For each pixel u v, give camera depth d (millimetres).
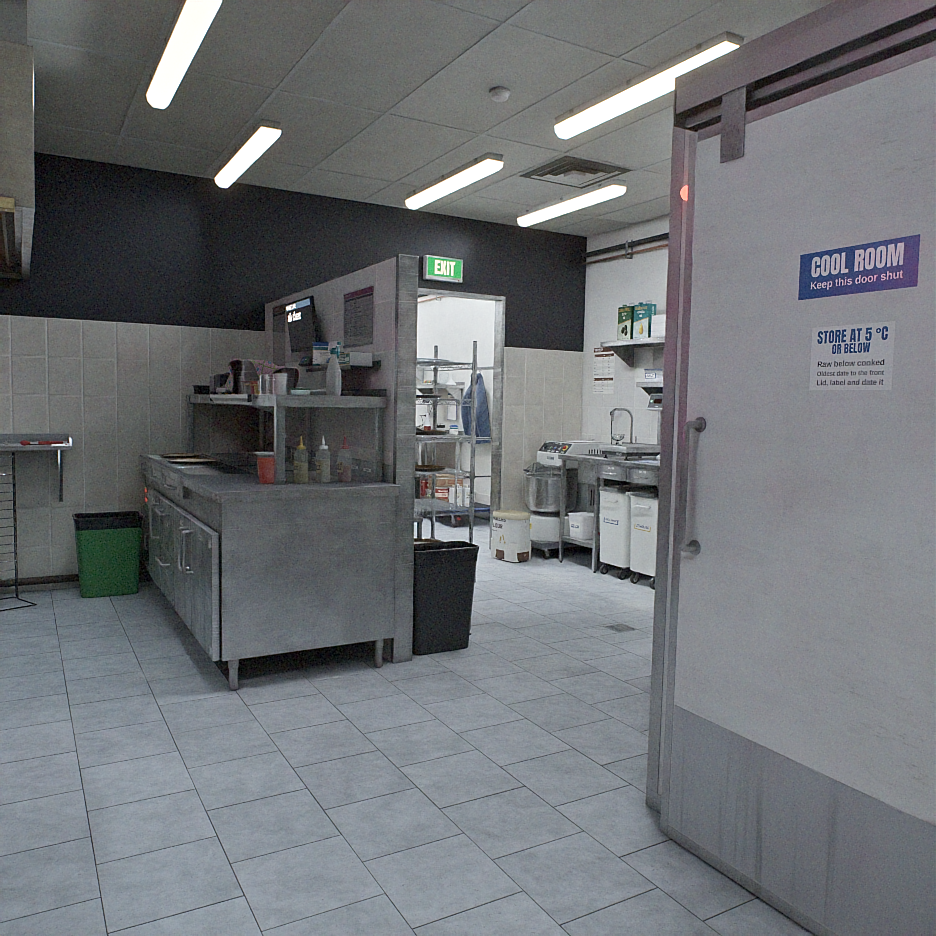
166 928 1908
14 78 3034
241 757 2846
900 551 1716
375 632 3793
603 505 6046
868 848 1790
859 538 1800
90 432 5289
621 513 5868
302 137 4659
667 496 2457
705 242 2186
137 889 2058
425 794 2609
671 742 2338
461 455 9349
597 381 7129
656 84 3592
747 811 2094
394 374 3829
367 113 4250
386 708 3338
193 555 3751
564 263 7117
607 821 2459
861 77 1767
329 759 2848
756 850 2069
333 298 4550
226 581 3418
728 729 2148
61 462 5212
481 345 8896
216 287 5627
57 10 3155
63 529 5252
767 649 2031
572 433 7307
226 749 2907
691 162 2222
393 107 4144
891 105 1710
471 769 2795
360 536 3716
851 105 1792
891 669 1738
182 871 2144
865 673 1793
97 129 4573
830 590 1868
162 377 5490
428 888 2097
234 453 5626
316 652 4063
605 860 2245
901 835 1721
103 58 3605
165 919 1942
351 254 6111
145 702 3337
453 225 6530
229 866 2174
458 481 8904
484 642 4301
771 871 2028
